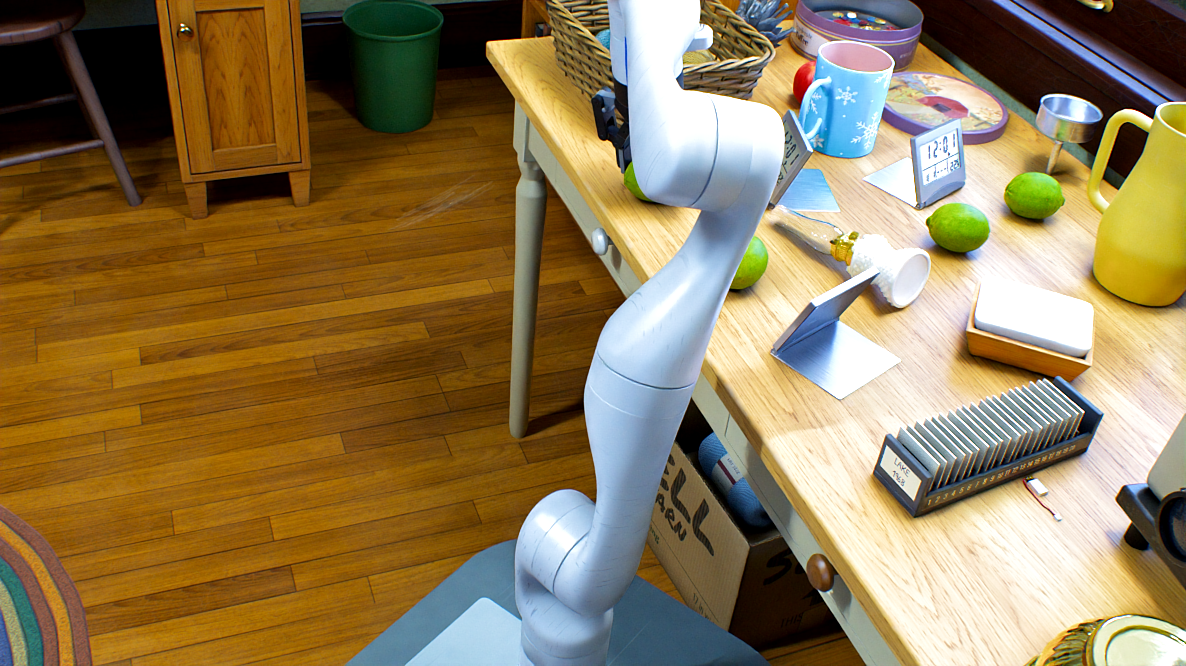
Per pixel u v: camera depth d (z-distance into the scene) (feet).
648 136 2.861
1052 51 4.948
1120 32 4.939
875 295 3.962
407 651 4.345
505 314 7.722
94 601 5.537
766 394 3.480
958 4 5.580
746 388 3.494
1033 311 3.801
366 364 7.176
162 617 5.504
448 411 6.896
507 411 6.944
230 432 6.578
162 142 9.157
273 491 6.242
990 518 3.133
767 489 3.666
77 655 5.262
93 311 7.348
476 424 6.826
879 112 4.686
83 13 7.709
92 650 5.310
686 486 5.590
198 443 6.482
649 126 2.863
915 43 5.497
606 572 3.395
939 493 3.094
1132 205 3.920
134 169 8.790
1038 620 2.853
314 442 6.578
